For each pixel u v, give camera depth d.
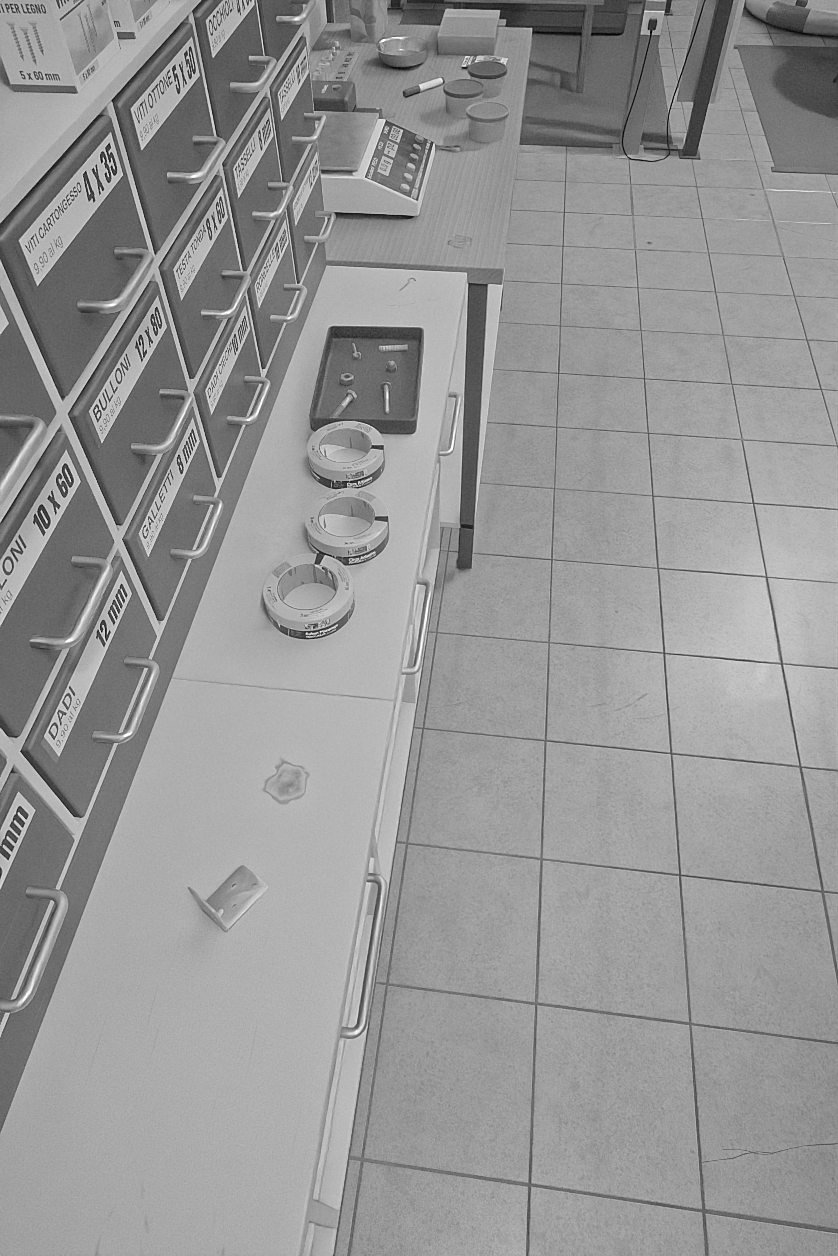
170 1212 0.681
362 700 0.988
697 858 1.788
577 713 2.020
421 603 2.089
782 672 2.087
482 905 1.733
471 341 1.745
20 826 0.677
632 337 3.008
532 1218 1.401
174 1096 0.733
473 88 2.022
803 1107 1.496
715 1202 1.411
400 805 1.754
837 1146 1.458
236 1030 0.765
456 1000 1.618
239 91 0.992
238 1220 0.676
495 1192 1.425
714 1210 1.405
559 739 1.976
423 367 1.402
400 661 1.025
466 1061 1.551
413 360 1.408
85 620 0.679
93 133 0.696
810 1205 1.407
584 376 2.867
